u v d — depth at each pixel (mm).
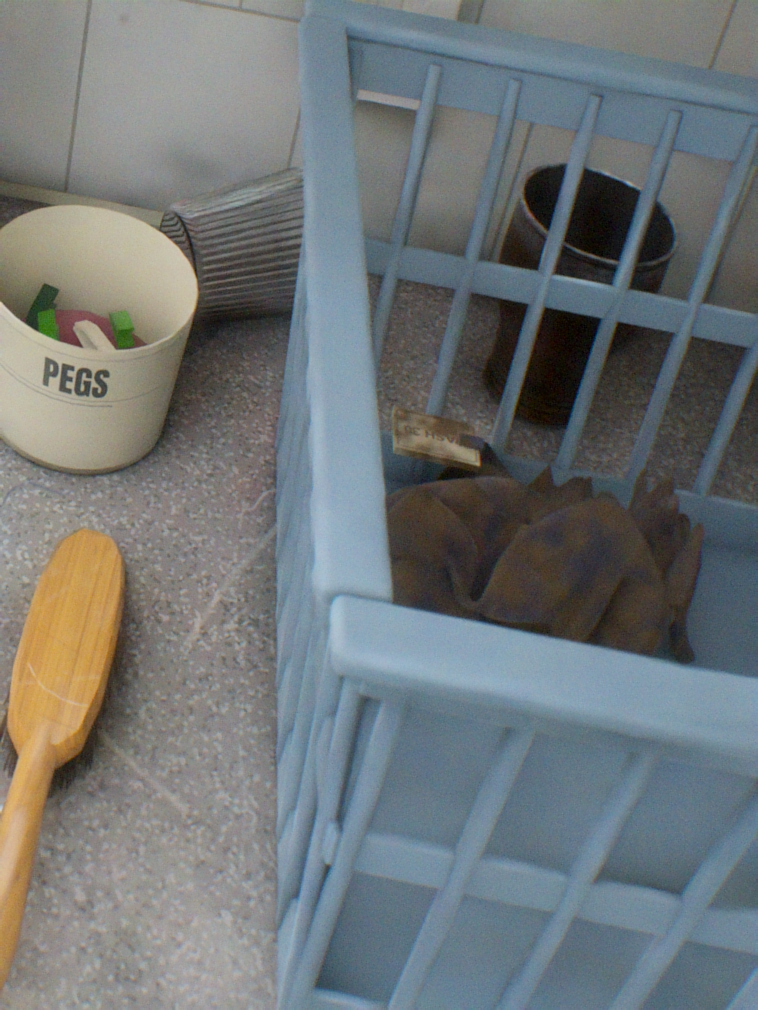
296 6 936
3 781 681
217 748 707
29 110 1005
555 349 868
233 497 836
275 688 737
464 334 972
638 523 750
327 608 578
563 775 709
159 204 1026
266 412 893
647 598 719
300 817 585
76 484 830
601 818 485
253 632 763
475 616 747
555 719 455
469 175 976
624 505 835
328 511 474
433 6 882
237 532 815
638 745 455
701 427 926
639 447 818
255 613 773
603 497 694
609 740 456
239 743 710
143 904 642
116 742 703
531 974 540
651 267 830
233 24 949
